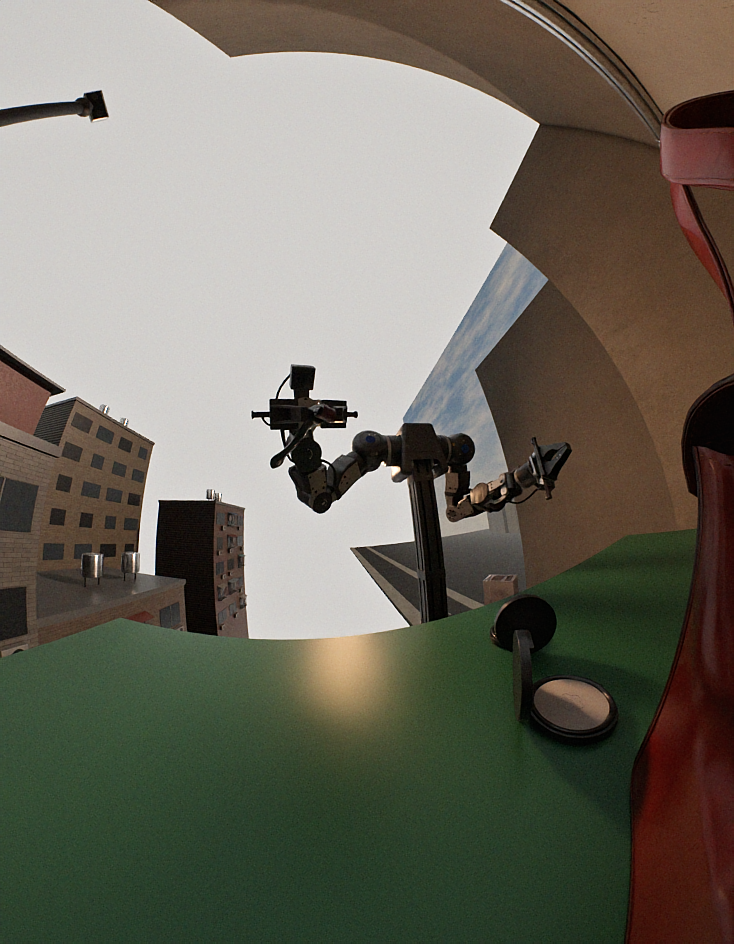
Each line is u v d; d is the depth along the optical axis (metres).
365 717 0.117
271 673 0.176
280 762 0.070
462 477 0.625
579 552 1.127
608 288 0.478
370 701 0.137
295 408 0.244
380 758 0.076
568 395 1.225
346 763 0.073
